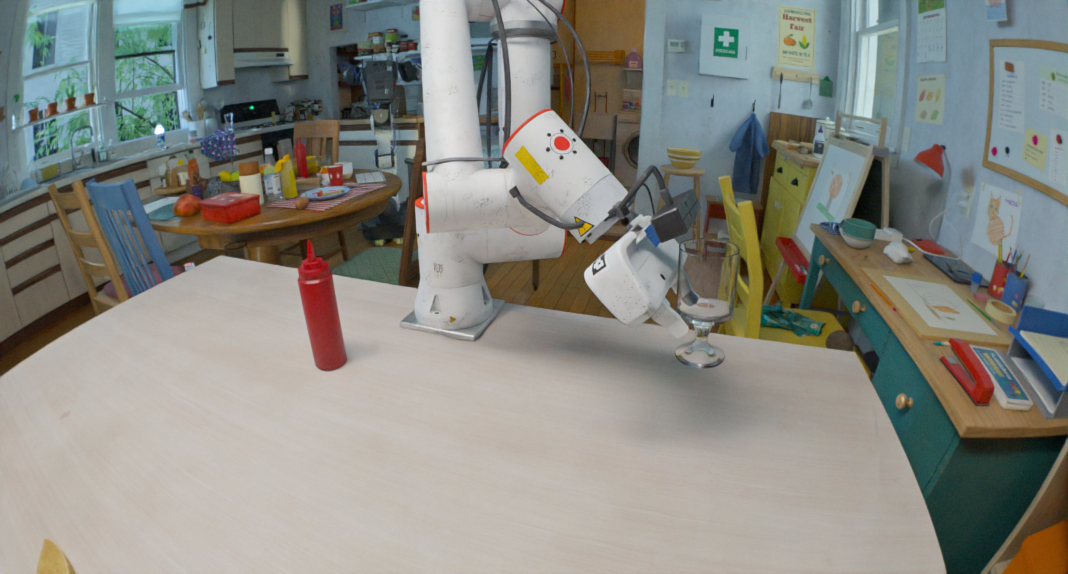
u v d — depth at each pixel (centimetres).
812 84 274.1
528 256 82.7
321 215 154.8
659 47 298.4
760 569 37.8
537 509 46.9
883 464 48.2
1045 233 73.7
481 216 57.6
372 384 67.4
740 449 54.3
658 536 43.0
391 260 183.7
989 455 51.6
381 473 50.9
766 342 78.9
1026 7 60.2
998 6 74.7
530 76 72.5
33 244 188.5
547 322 86.5
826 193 184.0
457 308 80.5
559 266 313.3
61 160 238.0
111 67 263.4
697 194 298.0
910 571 32.6
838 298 219.8
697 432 57.9
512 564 40.4
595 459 54.0
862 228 123.2
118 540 34.3
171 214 160.6
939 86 135.1
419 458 53.7
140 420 53.7
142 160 267.8
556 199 49.9
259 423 57.1
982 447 51.8
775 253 262.2
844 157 170.8
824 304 227.7
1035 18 57.0
